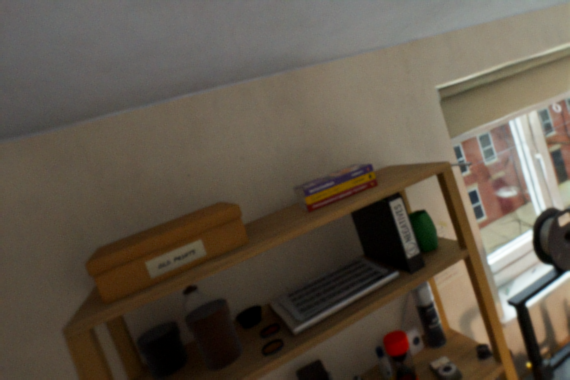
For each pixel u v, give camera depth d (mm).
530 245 1844
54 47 507
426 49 1437
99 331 961
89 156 974
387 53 1364
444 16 1198
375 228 1100
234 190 1119
